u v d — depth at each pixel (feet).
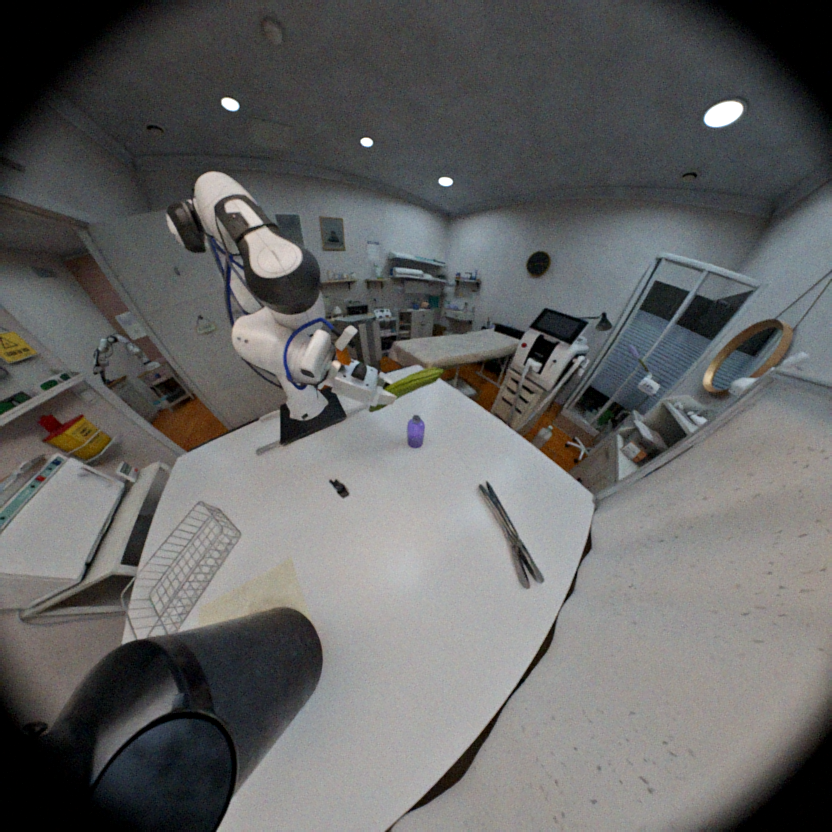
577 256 4.012
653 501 0.702
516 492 1.516
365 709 0.337
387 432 2.015
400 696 0.409
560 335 2.551
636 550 0.609
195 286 1.901
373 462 1.684
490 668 0.521
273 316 0.604
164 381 4.800
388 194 4.712
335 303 7.060
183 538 0.668
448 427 2.160
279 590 0.730
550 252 4.660
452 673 0.513
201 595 0.505
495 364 8.776
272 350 0.618
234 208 0.282
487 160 2.607
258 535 0.963
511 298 7.137
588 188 2.331
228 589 0.612
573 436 5.555
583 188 2.424
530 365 3.107
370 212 4.980
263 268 0.365
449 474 1.650
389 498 1.416
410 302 9.717
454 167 3.144
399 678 0.484
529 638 0.627
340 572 0.922
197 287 1.944
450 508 1.387
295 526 1.098
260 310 0.610
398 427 2.093
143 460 1.174
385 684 0.452
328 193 3.623
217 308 2.528
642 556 0.534
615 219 2.426
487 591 0.891
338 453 1.718
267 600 0.659
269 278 0.389
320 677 0.421
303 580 0.825
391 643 0.632
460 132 1.783
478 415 2.393
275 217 3.222
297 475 1.451
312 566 0.910
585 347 2.875
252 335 0.556
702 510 0.357
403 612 0.782
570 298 5.053
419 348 4.535
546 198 3.459
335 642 0.587
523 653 0.563
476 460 1.799
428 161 2.955
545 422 6.236
